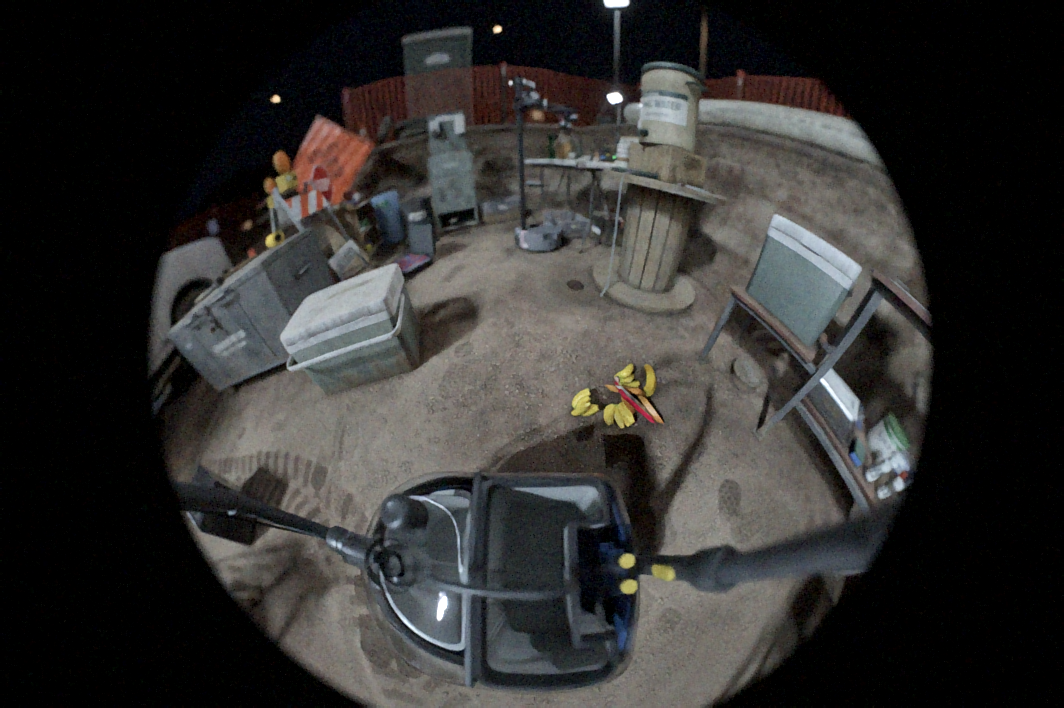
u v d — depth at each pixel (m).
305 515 0.470
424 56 1.536
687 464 0.666
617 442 0.748
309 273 0.947
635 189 1.027
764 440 0.674
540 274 1.552
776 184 0.857
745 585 0.328
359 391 0.886
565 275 1.541
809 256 0.400
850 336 0.298
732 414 0.781
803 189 0.686
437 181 1.939
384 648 0.234
